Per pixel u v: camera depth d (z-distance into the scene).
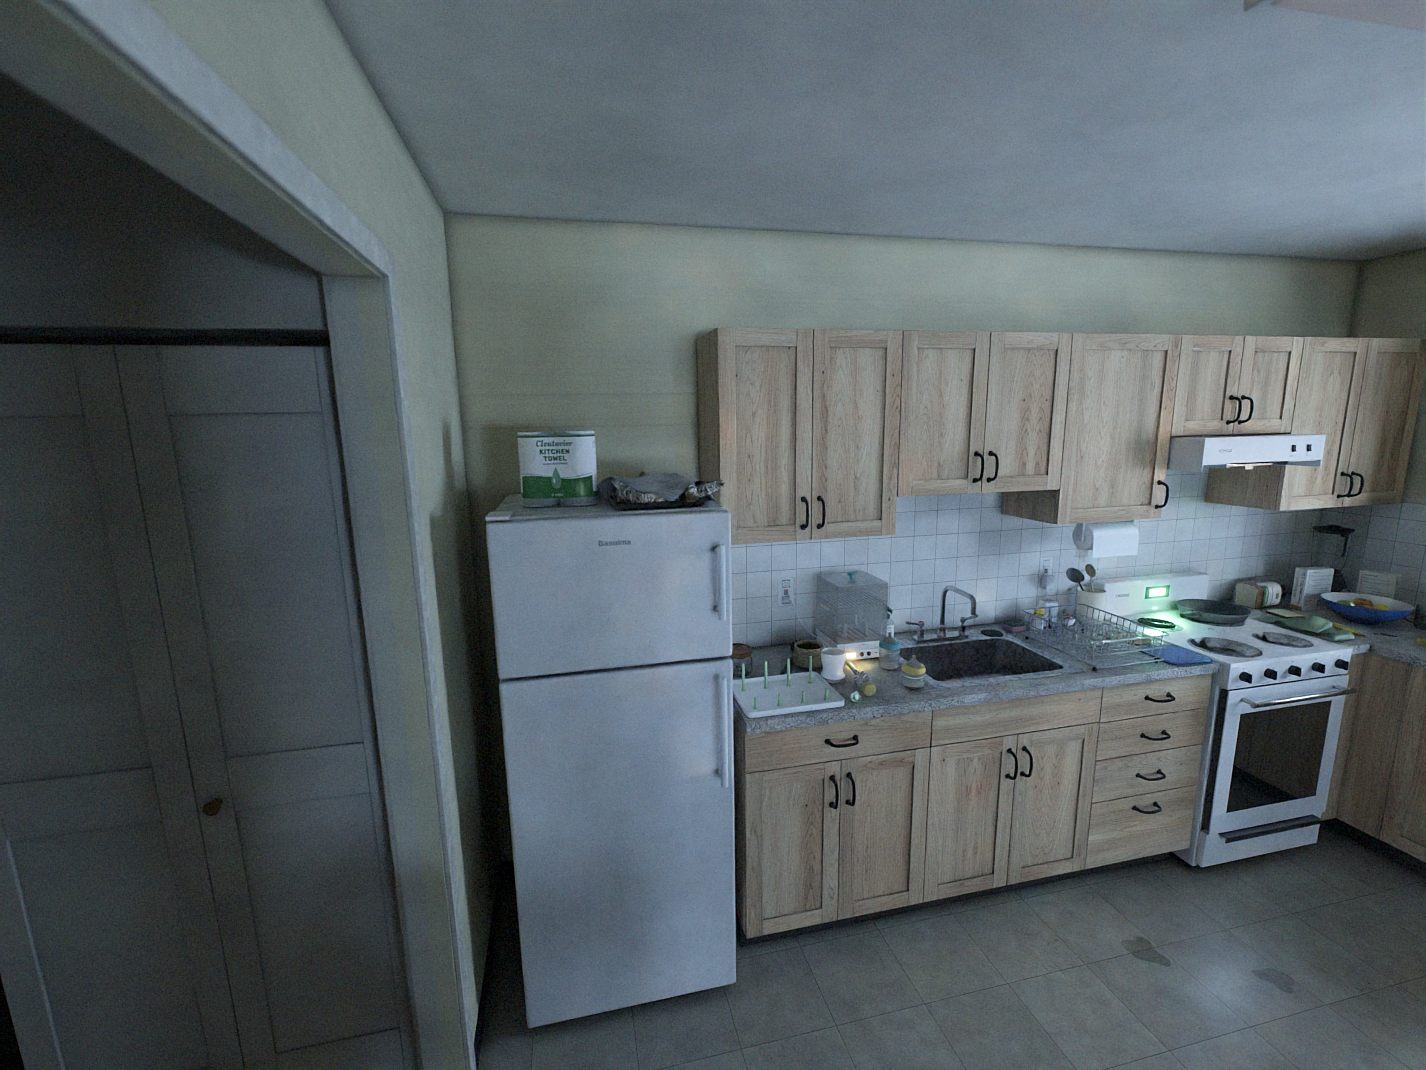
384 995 1.706
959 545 2.746
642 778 1.823
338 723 1.557
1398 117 1.527
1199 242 2.605
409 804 1.493
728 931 1.980
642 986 1.943
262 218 0.917
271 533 1.451
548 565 1.657
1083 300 2.683
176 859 1.519
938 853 2.239
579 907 1.848
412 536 1.397
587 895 1.847
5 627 1.365
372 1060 1.722
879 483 2.258
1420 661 2.377
